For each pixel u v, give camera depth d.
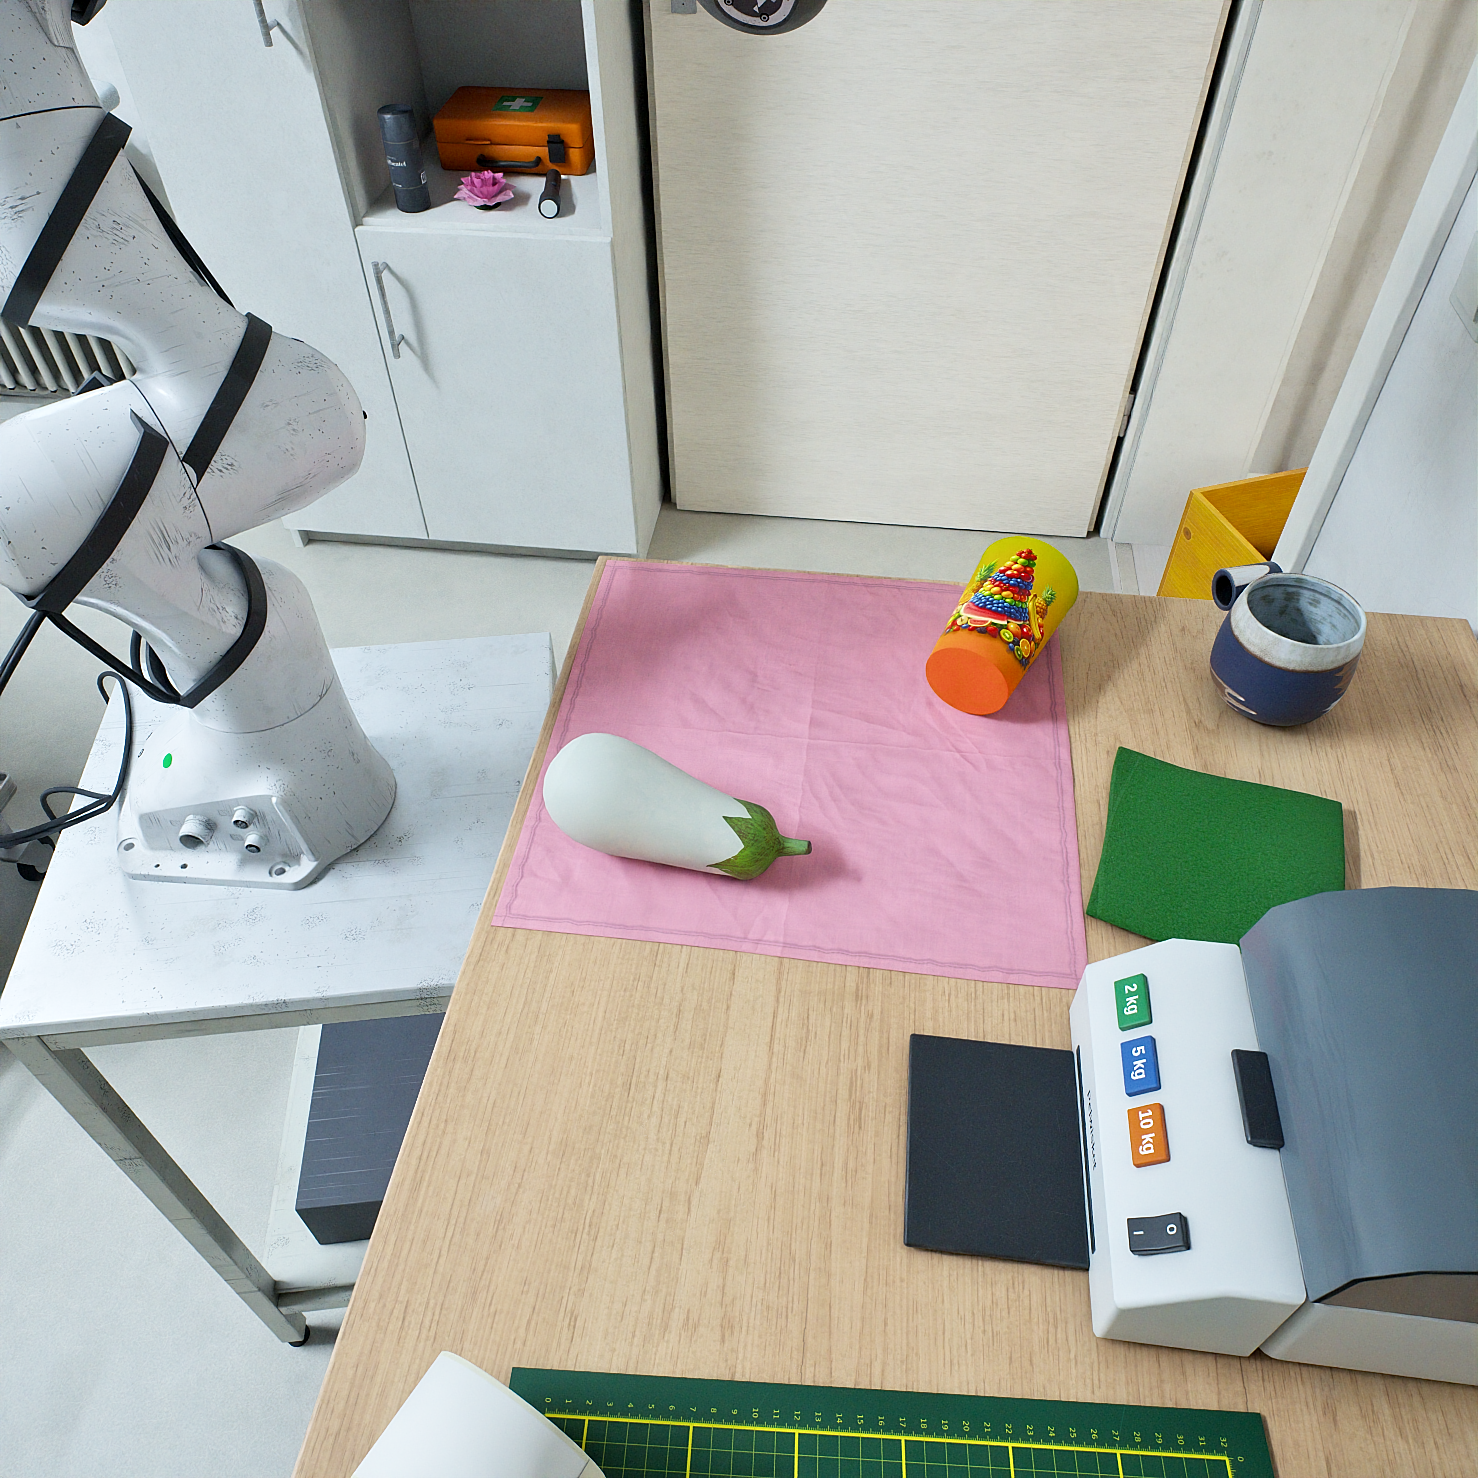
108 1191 1.536
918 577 2.386
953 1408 0.562
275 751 0.878
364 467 2.275
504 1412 0.480
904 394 2.273
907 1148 0.644
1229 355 2.134
